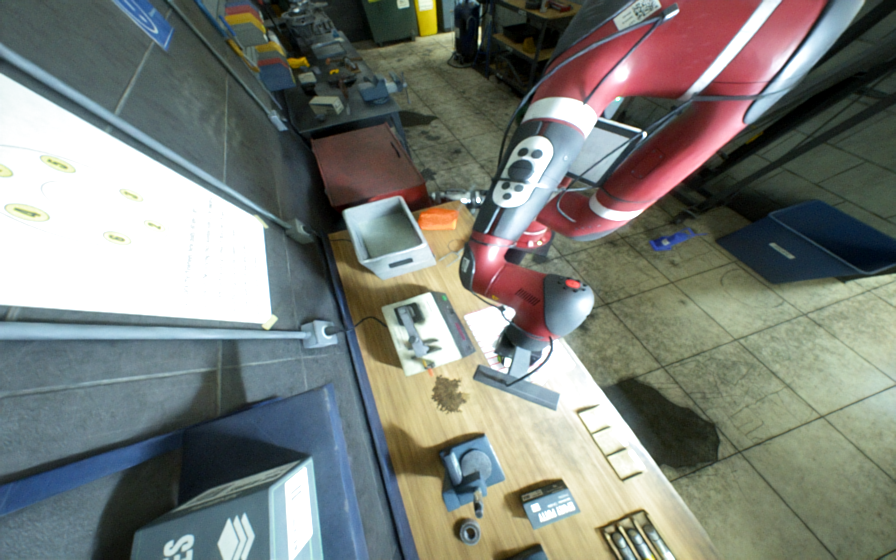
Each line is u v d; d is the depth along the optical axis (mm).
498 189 291
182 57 692
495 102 3161
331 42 2223
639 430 1314
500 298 323
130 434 245
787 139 1592
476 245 321
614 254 1883
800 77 212
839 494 1141
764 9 180
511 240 321
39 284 237
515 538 552
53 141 305
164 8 734
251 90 1108
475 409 686
